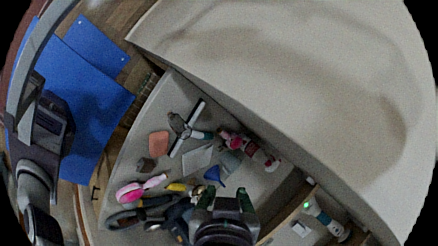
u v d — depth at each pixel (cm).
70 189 88.7
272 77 11.7
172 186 57.2
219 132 53.8
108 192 36.2
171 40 25.4
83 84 25.7
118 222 44.9
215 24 19.1
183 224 67.1
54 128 15.6
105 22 58.3
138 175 42.6
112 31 66.6
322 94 9.0
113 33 68.1
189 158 54.3
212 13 21.1
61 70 18.2
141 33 48.8
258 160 66.1
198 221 13.5
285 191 63.6
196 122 48.3
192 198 71.8
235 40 15.6
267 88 11.7
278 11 13.5
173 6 39.1
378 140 5.4
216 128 58.3
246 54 14.0
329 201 48.7
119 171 36.0
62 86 20.4
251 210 18.4
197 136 46.4
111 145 54.1
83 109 28.8
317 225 47.2
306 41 10.7
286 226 56.1
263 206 66.8
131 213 47.3
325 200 50.2
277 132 12.3
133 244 48.8
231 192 78.8
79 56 20.9
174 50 22.8
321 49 9.7
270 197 66.6
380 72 5.7
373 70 6.2
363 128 6.4
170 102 36.9
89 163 37.2
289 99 10.4
